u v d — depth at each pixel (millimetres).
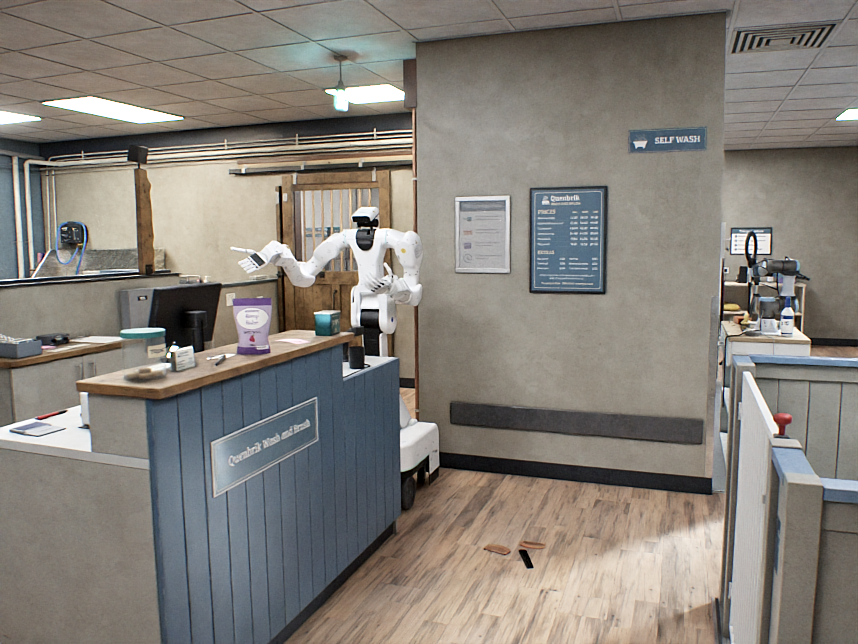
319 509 2687
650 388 4039
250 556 2251
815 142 8826
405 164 6663
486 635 2581
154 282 4879
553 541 3393
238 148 7371
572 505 3853
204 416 2015
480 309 4342
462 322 4390
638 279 4001
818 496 1234
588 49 3963
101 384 1836
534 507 3831
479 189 4266
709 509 3761
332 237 3856
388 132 6735
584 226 4060
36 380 3534
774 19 3842
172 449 1888
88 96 5700
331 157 6954
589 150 4020
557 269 4139
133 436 1841
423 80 4316
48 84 5270
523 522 3628
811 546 1246
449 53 4242
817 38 4191
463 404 4425
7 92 5511
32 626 2062
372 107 6464
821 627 1273
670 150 3867
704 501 3878
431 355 4484
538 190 4129
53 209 8352
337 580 2935
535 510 3788
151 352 1870
